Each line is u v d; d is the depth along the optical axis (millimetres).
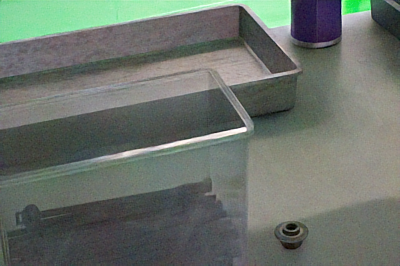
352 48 1107
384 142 897
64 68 1101
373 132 917
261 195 826
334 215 790
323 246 750
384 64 1060
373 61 1069
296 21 1117
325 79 1034
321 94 1001
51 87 1057
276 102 963
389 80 1021
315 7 1098
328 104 978
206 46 1134
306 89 1015
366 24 1172
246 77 1045
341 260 732
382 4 1144
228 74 1055
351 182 835
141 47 1122
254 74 1051
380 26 1163
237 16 1144
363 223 776
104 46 1109
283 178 850
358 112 957
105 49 1110
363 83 1018
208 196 762
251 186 841
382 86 1008
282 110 969
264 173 860
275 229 755
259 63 1077
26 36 2607
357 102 978
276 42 1027
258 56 1086
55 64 1098
